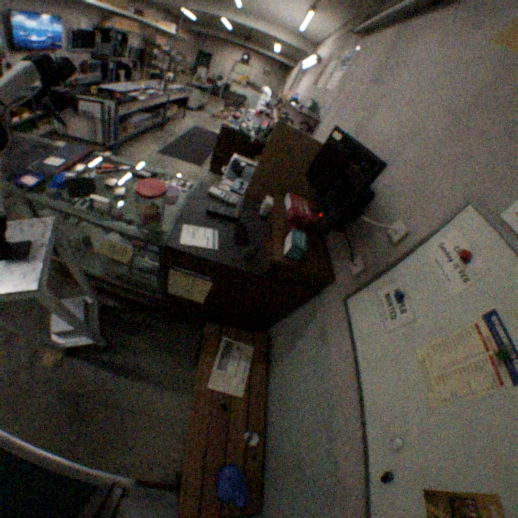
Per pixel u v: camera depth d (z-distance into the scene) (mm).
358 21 1099
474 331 232
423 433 228
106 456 575
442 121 389
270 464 613
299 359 796
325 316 746
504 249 211
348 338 586
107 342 1006
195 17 3363
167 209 1985
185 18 3705
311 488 377
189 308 1066
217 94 7743
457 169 345
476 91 262
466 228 302
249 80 7166
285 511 383
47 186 1423
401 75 571
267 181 1041
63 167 616
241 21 2495
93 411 707
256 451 647
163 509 389
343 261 753
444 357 272
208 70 7061
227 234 812
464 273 288
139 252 817
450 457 154
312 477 405
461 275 294
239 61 6747
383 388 377
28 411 490
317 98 1722
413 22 459
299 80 3292
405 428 269
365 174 454
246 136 2400
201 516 369
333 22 1593
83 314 805
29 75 200
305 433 550
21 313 770
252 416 761
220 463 563
